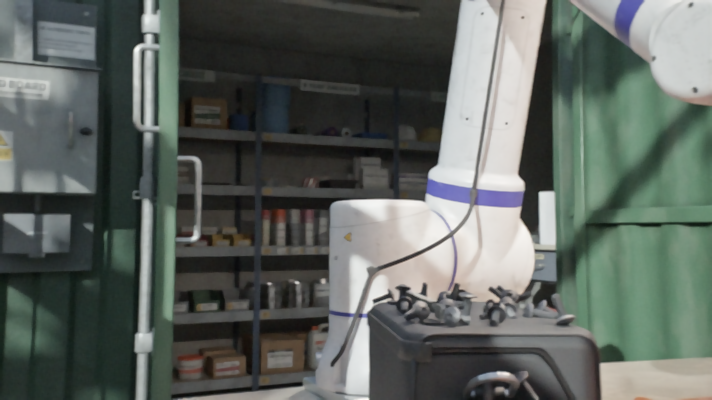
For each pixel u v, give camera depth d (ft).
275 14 14.899
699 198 9.425
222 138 15.237
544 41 17.005
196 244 14.967
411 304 2.034
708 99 2.301
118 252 8.504
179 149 16.508
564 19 11.243
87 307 8.427
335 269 3.750
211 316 14.926
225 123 15.410
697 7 2.307
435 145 17.245
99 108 8.608
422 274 3.717
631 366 4.782
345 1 13.862
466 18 3.915
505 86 3.849
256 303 15.303
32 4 8.103
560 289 10.987
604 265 10.513
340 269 3.713
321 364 3.724
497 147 3.892
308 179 16.056
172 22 5.849
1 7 8.135
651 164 9.977
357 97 18.329
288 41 16.911
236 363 15.191
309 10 14.626
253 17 15.113
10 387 8.094
